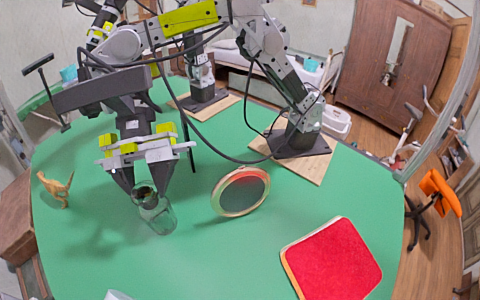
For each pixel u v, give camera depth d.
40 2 0.542
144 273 0.263
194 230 0.341
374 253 0.274
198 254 0.304
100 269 0.248
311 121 0.431
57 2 0.705
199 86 0.643
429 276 0.562
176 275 0.269
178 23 0.197
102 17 0.263
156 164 0.249
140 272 0.263
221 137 0.563
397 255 0.253
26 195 0.483
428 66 1.094
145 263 0.278
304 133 0.455
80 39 1.175
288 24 2.697
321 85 1.740
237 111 0.682
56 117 1.346
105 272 0.246
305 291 0.237
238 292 0.251
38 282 0.312
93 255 0.266
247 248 0.316
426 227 0.839
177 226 0.345
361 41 1.672
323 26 2.303
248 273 0.278
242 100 0.752
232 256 0.303
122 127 0.243
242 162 0.281
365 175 0.450
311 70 1.824
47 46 0.899
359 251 0.279
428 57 1.032
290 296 0.239
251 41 0.253
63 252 0.247
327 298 0.219
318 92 0.393
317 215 0.365
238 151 0.518
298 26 2.602
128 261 0.275
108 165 0.251
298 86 0.341
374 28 1.426
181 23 0.198
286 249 0.307
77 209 0.340
